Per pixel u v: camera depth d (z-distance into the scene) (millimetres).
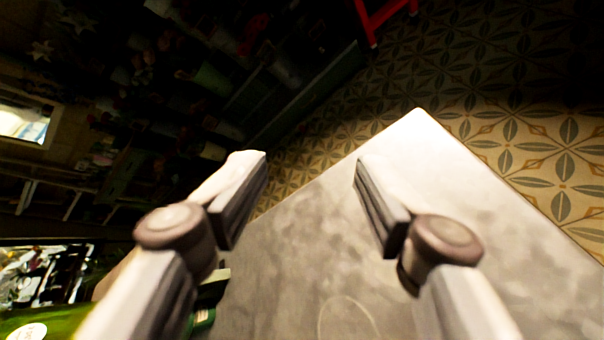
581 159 592
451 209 187
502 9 871
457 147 200
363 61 1256
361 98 1210
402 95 1040
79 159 2018
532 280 143
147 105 1446
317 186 298
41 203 2260
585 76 644
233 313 321
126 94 1234
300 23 1180
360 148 273
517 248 153
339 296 225
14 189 1867
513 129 713
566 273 135
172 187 2276
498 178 174
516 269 150
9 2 1104
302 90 1273
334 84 1328
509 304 146
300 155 1387
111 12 1156
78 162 2004
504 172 690
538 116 683
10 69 1323
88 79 1389
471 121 804
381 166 59
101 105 1425
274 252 309
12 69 1326
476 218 174
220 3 1203
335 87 1353
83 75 1350
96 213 2483
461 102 851
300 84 1306
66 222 2327
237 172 54
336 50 1182
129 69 1336
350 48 1141
